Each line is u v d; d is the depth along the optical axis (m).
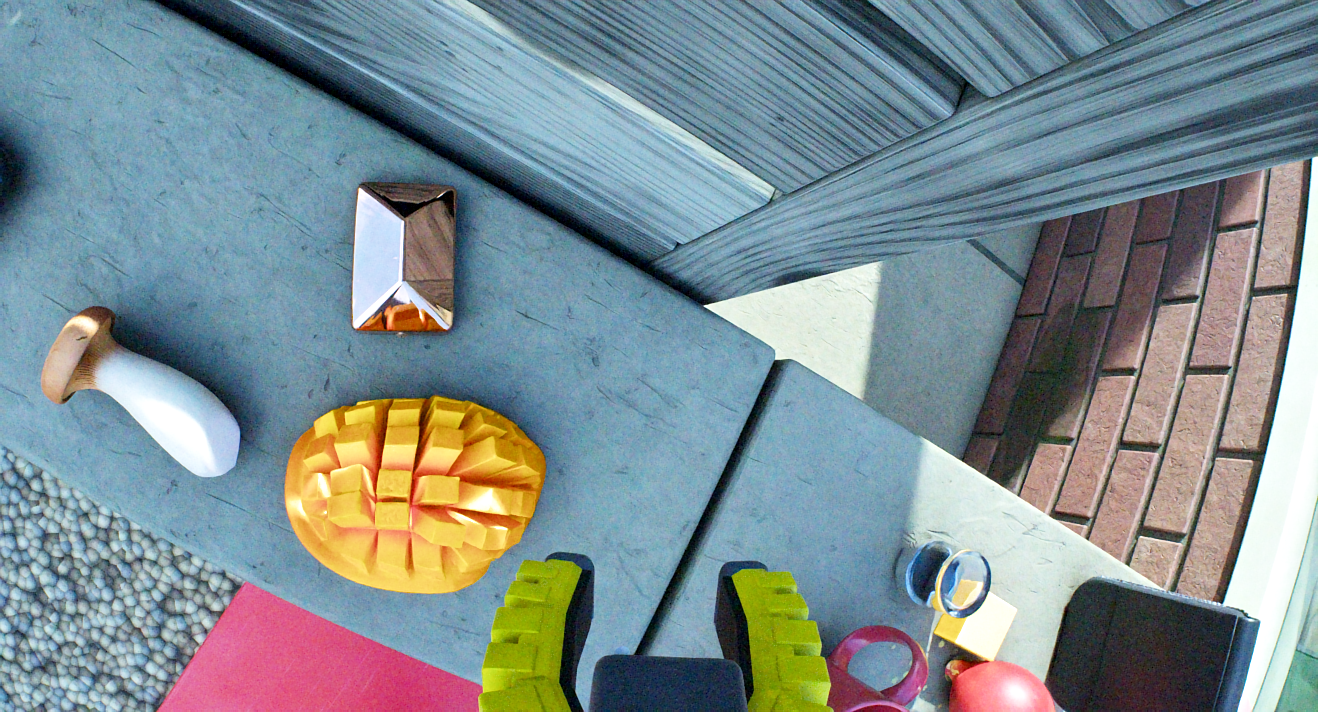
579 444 0.401
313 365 0.358
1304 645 1.602
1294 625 0.617
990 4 0.138
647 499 0.412
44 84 0.312
